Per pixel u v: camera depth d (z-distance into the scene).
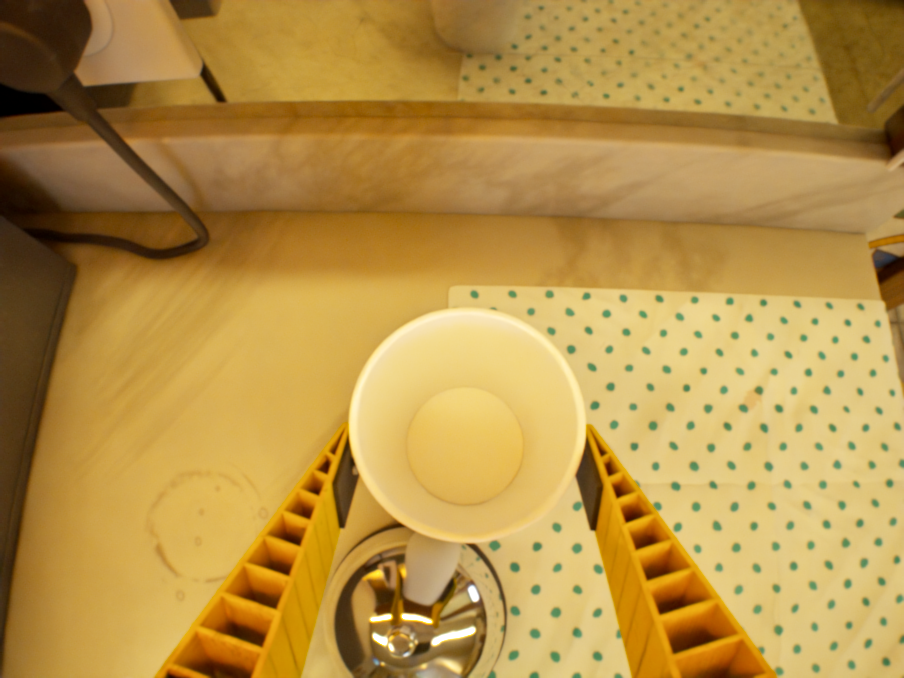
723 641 0.101
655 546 0.127
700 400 0.267
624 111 0.231
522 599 0.241
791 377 0.269
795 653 0.228
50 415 0.274
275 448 0.266
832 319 0.279
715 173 0.251
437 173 0.265
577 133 0.237
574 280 0.290
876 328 0.275
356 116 0.243
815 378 0.269
